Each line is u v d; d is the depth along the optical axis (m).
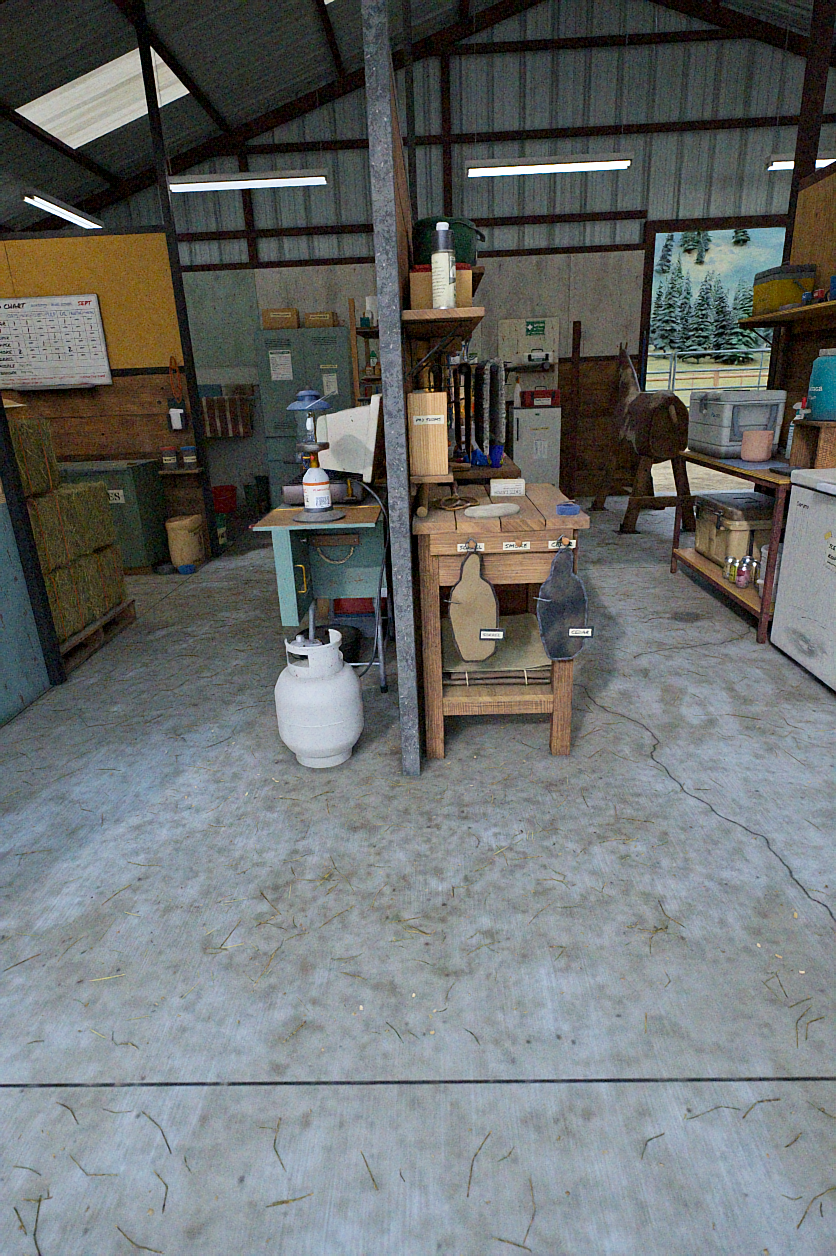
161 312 5.077
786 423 4.273
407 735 2.343
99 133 5.970
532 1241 1.092
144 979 1.612
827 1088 1.304
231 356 7.375
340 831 2.117
